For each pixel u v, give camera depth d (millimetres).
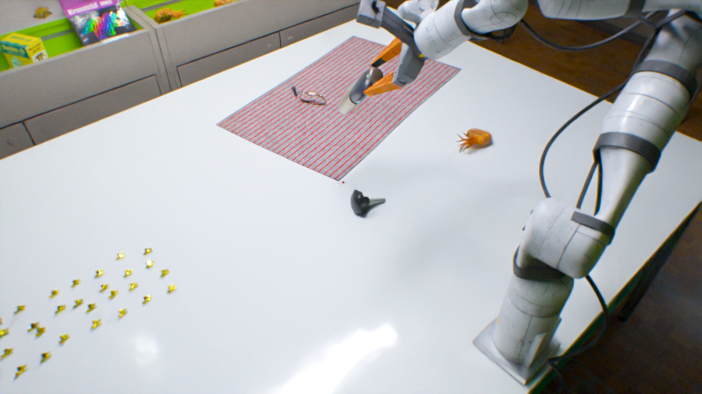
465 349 968
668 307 1921
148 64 1632
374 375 930
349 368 940
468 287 1071
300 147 1406
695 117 2810
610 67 3201
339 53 1788
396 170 1342
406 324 1007
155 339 984
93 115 1603
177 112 1536
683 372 1734
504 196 1270
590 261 715
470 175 1327
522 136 1447
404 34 919
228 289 1069
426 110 1542
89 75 1532
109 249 1148
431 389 911
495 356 940
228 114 1528
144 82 1655
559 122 1496
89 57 1505
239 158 1379
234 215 1224
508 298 866
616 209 717
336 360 952
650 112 730
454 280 1084
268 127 1473
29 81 1435
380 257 1130
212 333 993
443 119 1508
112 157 1383
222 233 1182
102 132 1465
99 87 1570
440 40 883
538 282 799
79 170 1344
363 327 1002
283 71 1708
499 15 773
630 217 1217
